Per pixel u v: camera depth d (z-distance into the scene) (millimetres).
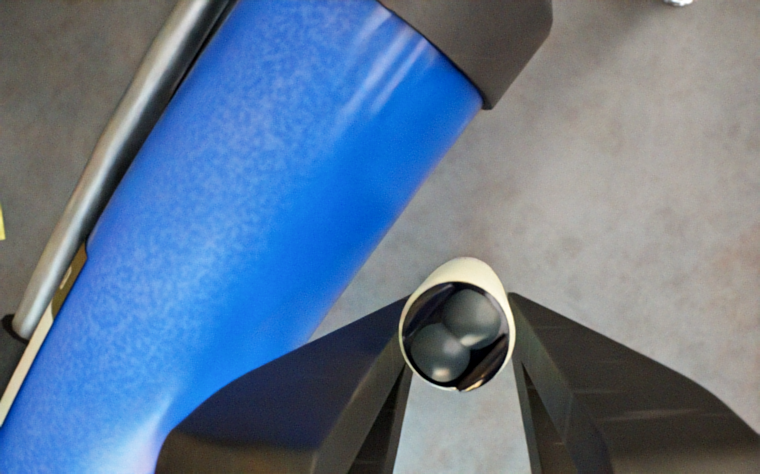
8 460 144
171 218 125
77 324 134
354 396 91
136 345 131
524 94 165
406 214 175
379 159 125
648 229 165
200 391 137
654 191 164
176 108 128
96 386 134
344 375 98
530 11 119
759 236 161
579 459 85
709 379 169
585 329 113
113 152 171
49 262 178
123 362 132
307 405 87
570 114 164
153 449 141
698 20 153
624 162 164
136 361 132
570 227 169
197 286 127
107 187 175
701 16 153
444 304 100
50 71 184
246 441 78
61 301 139
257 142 119
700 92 157
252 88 118
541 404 121
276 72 117
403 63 116
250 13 120
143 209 127
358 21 113
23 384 144
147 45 178
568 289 172
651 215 165
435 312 100
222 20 174
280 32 116
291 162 120
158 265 127
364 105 118
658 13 155
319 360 104
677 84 158
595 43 159
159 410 136
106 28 179
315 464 75
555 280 172
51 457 139
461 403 181
